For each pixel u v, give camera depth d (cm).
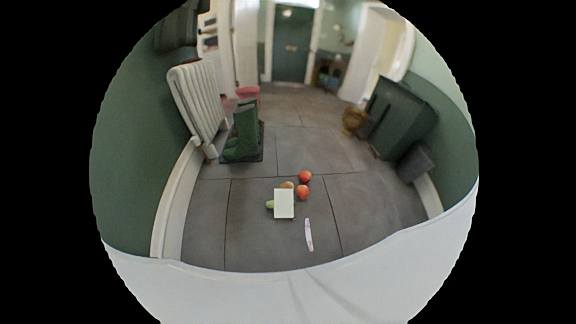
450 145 28.8
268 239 49.0
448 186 33.2
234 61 115.7
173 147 44.4
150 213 26.5
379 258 22.5
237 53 97.7
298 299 13.5
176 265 22.4
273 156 80.8
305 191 58.7
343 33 115.3
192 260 36.4
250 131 58.3
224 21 51.5
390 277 10.5
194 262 36.0
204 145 64.0
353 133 109.7
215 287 17.4
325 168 77.9
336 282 17.4
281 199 56.2
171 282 11.1
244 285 21.8
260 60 179.1
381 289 8.1
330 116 131.7
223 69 111.4
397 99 56.8
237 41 84.0
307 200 62.8
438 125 39.2
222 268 37.7
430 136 52.2
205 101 53.7
